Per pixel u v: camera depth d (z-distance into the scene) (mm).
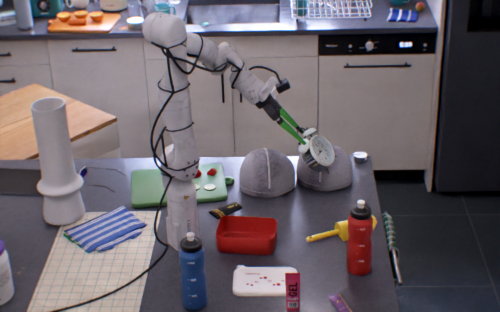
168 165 2652
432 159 4738
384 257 2710
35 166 3292
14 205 3051
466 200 4741
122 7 4786
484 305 3958
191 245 2424
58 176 2851
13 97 4181
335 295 2537
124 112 4741
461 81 4443
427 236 4453
